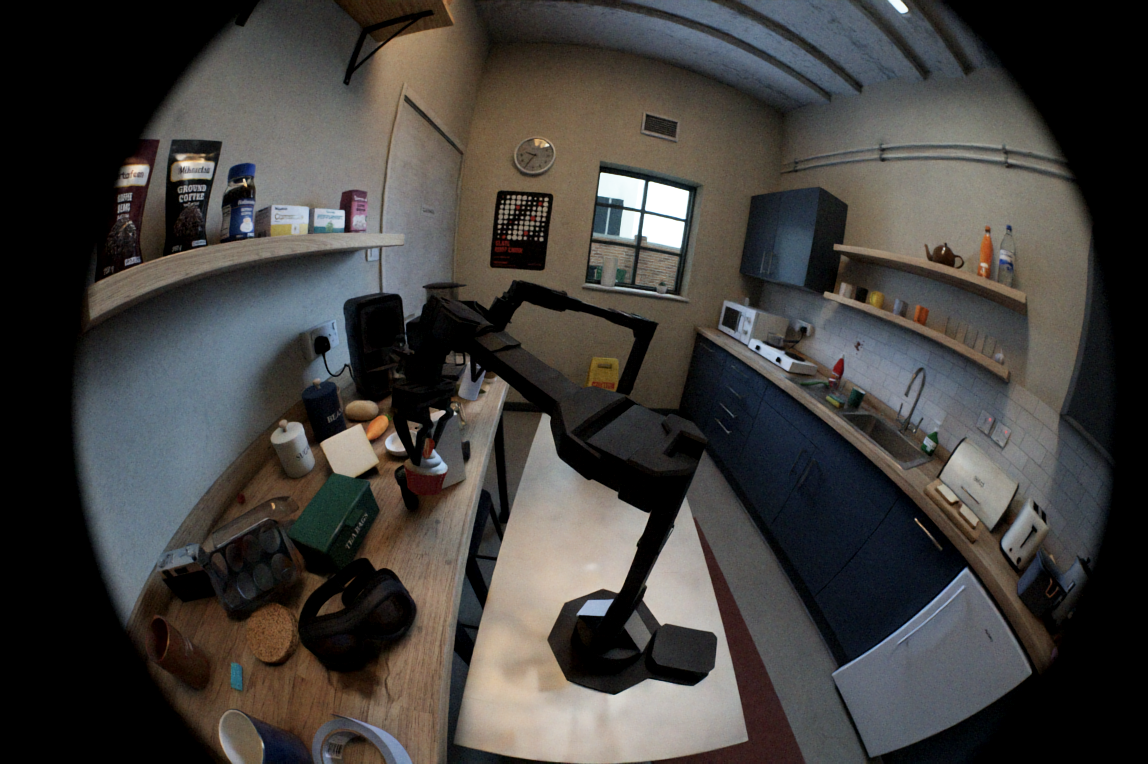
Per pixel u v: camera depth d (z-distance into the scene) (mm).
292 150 302
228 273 258
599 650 352
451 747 458
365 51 299
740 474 1778
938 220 664
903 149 691
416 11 239
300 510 363
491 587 496
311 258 543
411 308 1338
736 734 246
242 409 357
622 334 2411
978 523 375
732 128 1664
